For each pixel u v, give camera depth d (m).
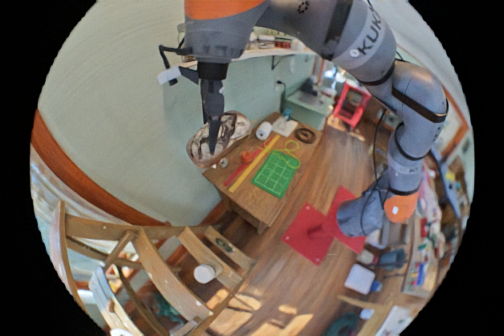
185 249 0.920
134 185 0.370
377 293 0.477
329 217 0.606
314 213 1.196
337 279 0.754
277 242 1.054
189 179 0.650
